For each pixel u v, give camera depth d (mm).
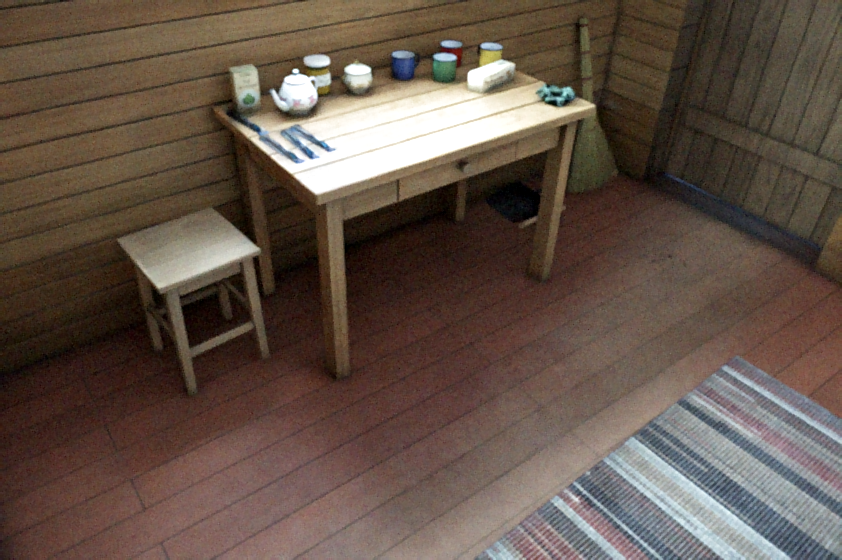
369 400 2151
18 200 1956
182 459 1947
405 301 2559
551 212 2485
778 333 2472
